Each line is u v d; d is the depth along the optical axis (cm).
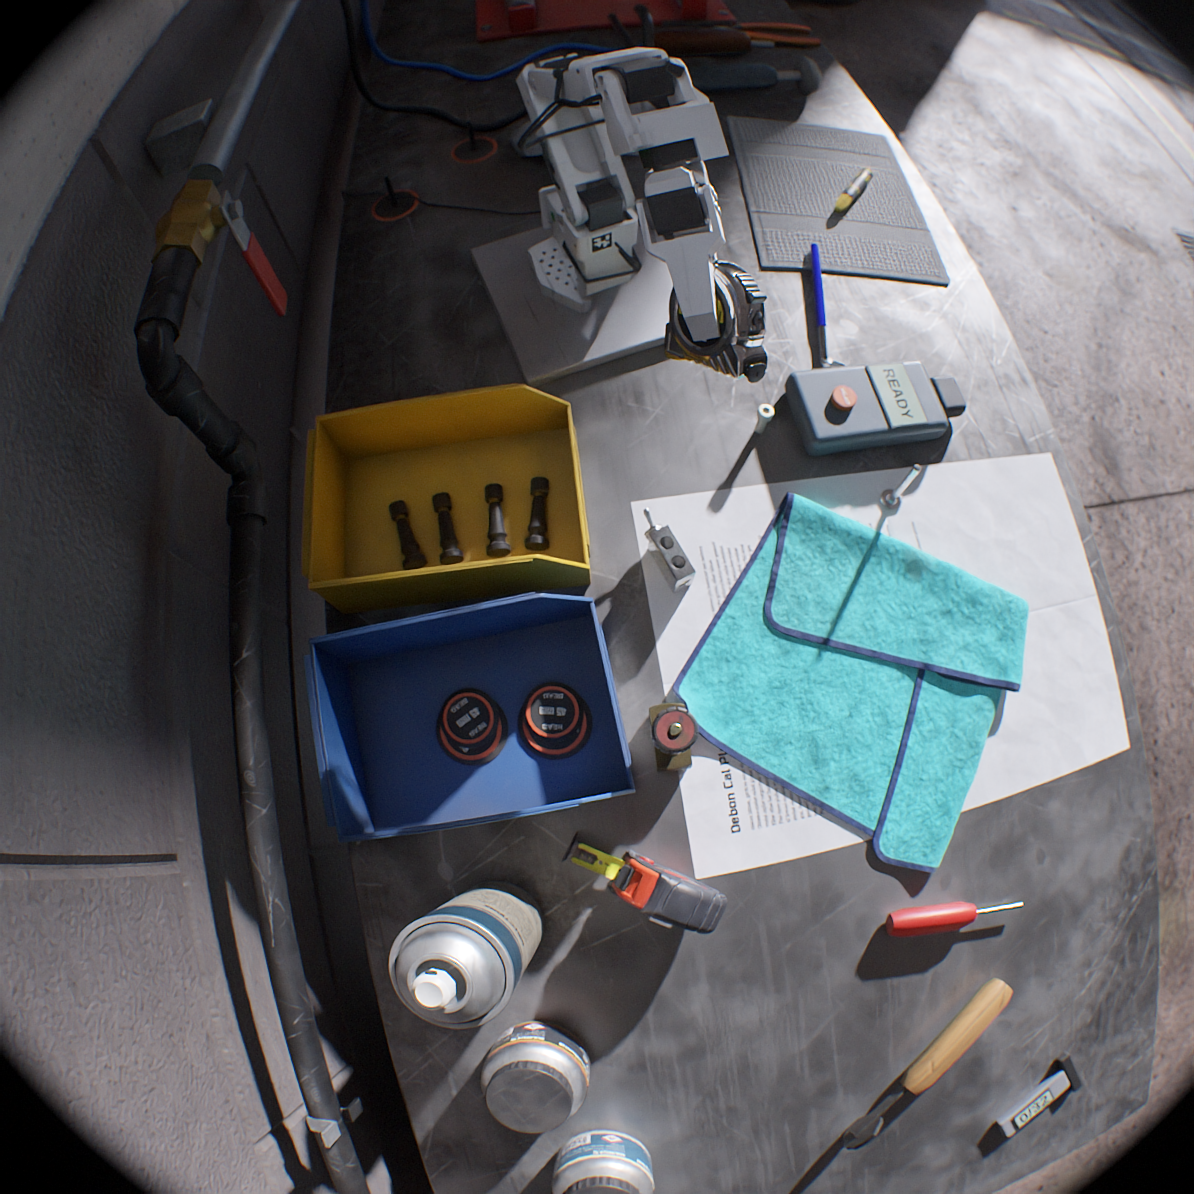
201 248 31.3
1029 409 60.7
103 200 29.2
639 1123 41.8
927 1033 43.4
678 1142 41.1
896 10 235.4
